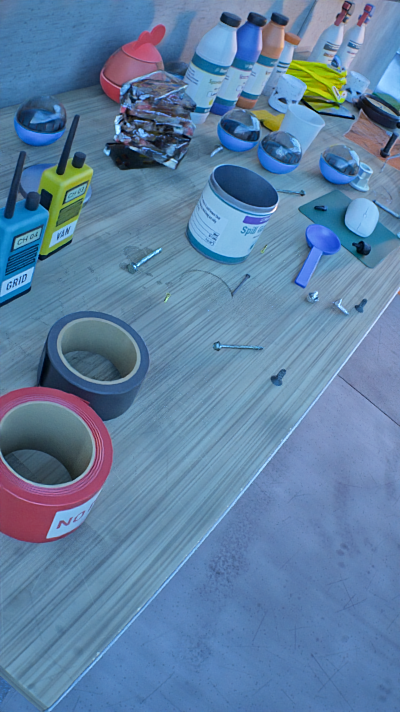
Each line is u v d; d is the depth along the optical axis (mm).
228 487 602
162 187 908
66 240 729
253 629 1407
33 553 483
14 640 427
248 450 642
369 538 1722
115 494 550
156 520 548
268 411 689
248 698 1277
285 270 883
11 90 897
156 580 509
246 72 1093
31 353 618
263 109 1271
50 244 697
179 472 592
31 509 442
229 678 1298
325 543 1656
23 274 631
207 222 800
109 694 1178
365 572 1636
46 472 538
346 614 1523
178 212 879
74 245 750
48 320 656
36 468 537
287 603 1488
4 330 624
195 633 1350
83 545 505
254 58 1073
